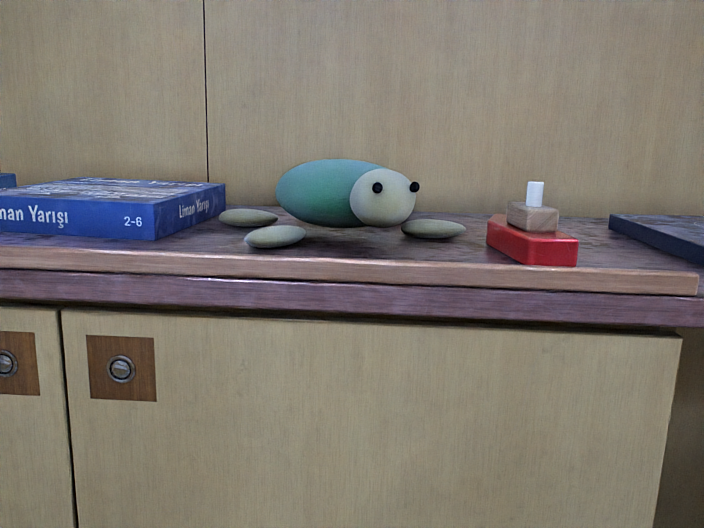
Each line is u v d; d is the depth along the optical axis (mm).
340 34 976
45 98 1024
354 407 612
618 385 592
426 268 566
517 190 1017
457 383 600
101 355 613
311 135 1015
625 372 588
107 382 619
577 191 1012
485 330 586
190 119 1019
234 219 828
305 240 763
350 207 713
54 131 1036
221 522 650
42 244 699
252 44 987
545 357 589
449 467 621
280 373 608
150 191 830
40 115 1031
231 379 612
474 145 1004
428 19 964
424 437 615
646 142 989
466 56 974
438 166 1015
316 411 615
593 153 997
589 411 599
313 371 605
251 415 620
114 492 649
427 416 610
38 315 607
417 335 591
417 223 790
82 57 1006
